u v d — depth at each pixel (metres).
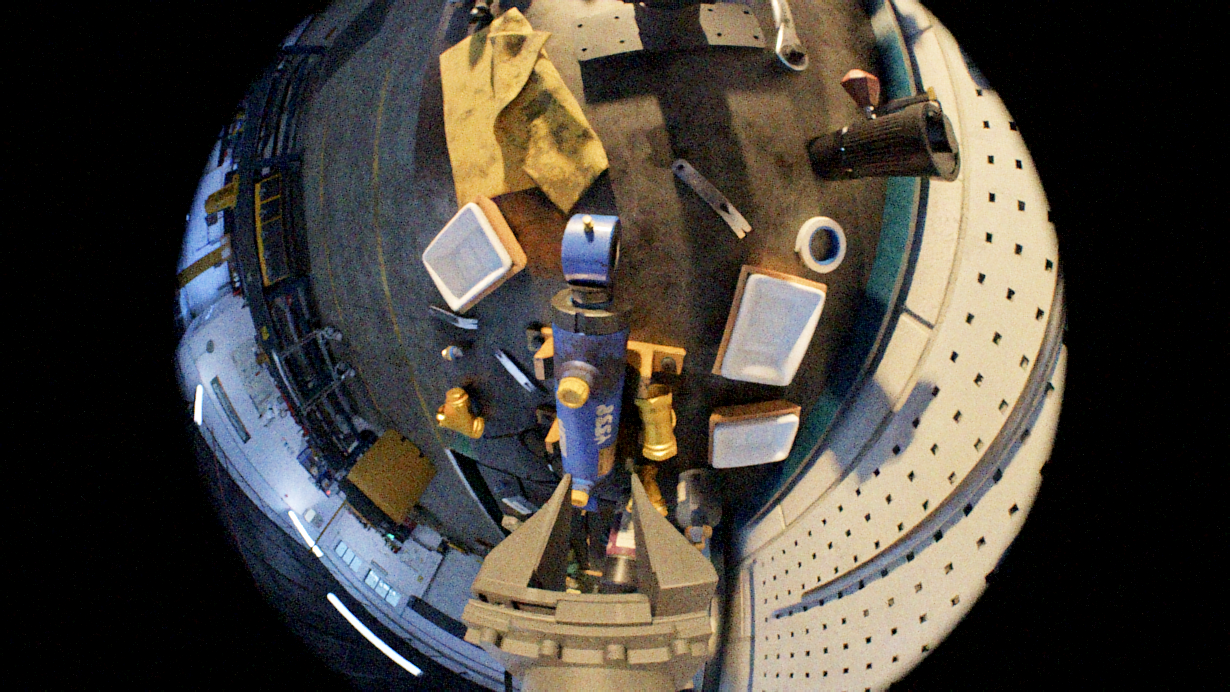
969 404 0.076
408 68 0.730
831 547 0.203
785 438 0.301
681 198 0.239
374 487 1.824
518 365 0.370
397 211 1.212
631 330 0.314
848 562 0.147
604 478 0.317
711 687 0.147
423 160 0.249
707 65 0.166
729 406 0.333
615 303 0.230
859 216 0.200
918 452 0.124
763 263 0.251
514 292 0.317
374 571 3.626
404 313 1.568
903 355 0.189
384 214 1.232
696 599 0.060
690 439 0.380
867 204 0.191
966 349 0.089
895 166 0.090
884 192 0.176
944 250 0.122
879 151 0.095
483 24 0.148
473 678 1.822
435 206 0.278
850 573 0.102
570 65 0.184
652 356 0.293
